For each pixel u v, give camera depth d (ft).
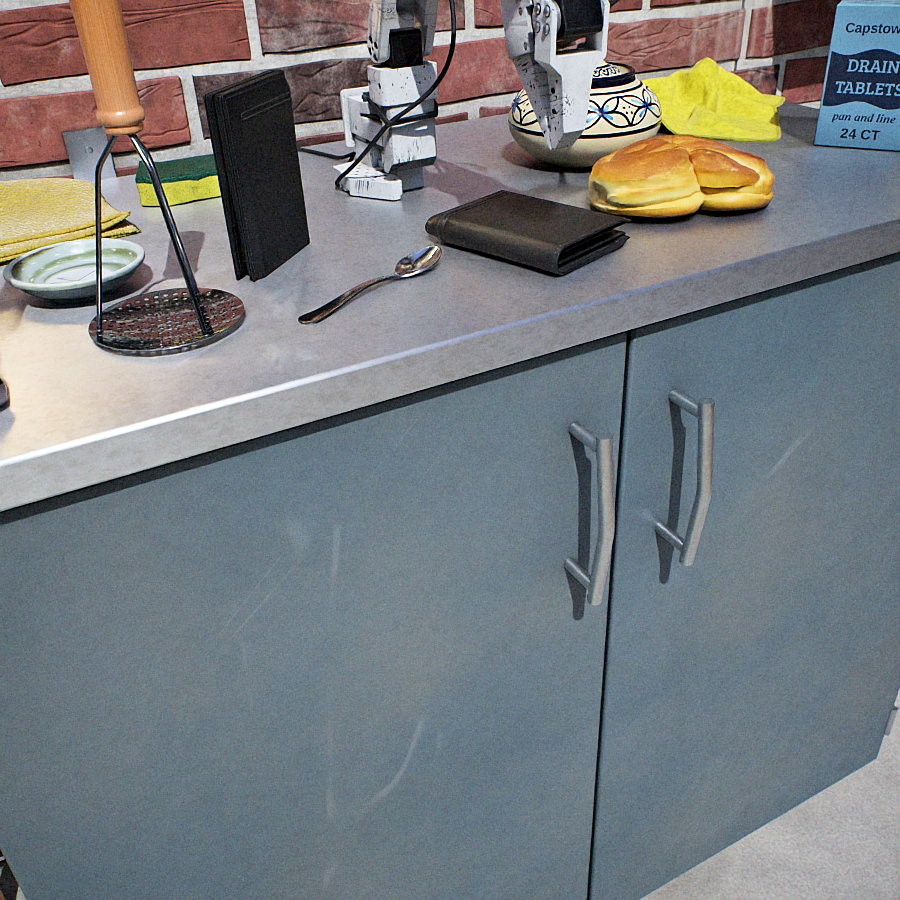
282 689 2.114
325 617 2.073
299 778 2.287
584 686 2.711
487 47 3.430
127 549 1.741
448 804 2.656
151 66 2.911
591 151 2.728
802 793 3.895
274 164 2.136
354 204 2.640
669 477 2.441
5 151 2.817
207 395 1.673
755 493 2.672
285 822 2.341
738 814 3.677
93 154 2.935
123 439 1.590
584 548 2.408
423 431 1.957
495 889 3.017
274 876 2.422
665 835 3.444
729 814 3.635
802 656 3.301
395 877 2.700
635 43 3.736
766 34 4.039
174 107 2.995
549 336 1.952
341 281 2.129
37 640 1.739
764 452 2.598
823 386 2.587
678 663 2.909
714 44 3.924
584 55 1.822
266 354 1.810
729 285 2.149
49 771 1.898
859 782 4.312
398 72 2.442
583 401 2.150
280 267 2.224
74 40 2.775
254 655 2.023
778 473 2.681
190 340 1.842
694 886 3.904
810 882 3.898
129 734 1.956
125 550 1.740
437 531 2.117
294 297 2.057
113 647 1.831
